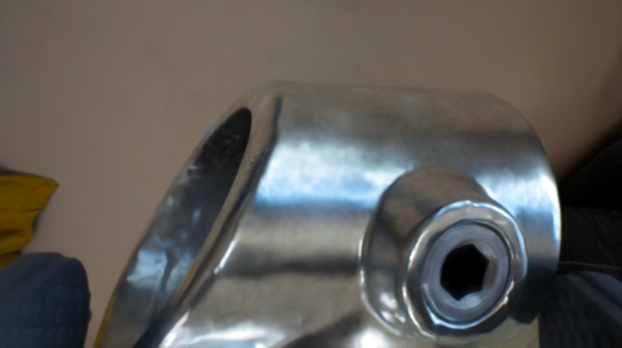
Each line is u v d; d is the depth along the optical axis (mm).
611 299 100
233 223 90
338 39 264
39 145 264
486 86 287
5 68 246
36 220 281
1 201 263
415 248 90
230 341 94
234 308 91
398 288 90
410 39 269
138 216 289
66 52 247
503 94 291
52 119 259
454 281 102
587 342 102
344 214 96
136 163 276
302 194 94
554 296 114
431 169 103
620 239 263
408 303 90
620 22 283
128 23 245
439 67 278
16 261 107
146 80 258
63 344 109
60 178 273
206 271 88
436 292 92
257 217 91
